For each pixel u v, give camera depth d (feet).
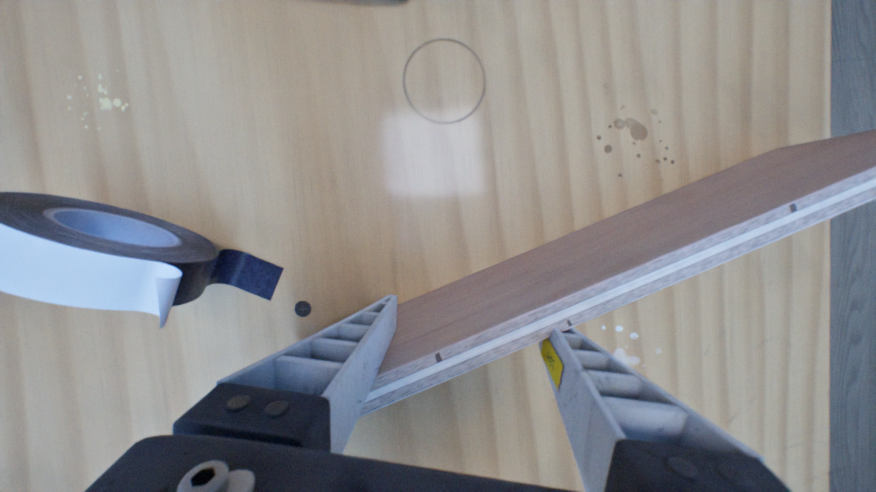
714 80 0.711
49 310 0.657
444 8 0.667
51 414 0.669
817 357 0.767
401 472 0.167
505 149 0.692
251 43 0.649
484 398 0.724
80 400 0.671
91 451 0.679
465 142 0.686
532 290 0.461
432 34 0.669
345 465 0.169
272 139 0.662
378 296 0.695
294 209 0.674
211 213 0.664
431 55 0.671
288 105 0.660
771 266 0.746
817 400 0.774
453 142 0.685
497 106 0.686
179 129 0.650
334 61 0.660
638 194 0.716
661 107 0.707
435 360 0.390
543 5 0.679
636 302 0.731
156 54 0.639
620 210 0.716
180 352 0.677
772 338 0.757
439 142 0.683
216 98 0.651
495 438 0.731
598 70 0.694
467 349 0.392
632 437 0.266
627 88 0.700
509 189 0.698
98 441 0.678
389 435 0.716
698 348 0.747
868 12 3.669
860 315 3.895
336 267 0.686
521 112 0.690
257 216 0.670
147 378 0.677
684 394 0.752
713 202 0.525
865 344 3.923
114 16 0.631
